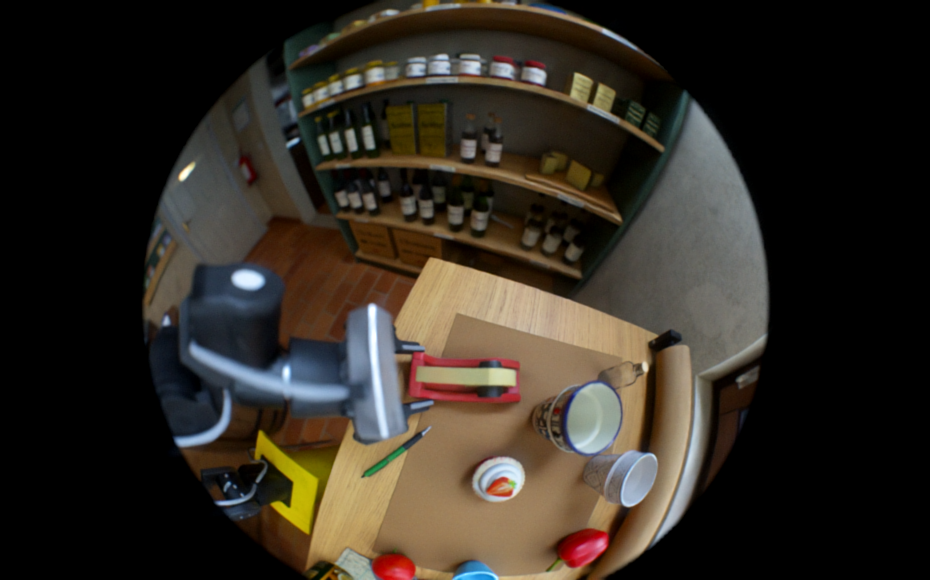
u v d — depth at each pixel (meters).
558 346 0.308
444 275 0.373
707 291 0.182
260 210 1.594
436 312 0.335
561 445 0.159
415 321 0.326
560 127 0.545
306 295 1.332
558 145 0.621
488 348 0.306
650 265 0.412
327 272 1.444
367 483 0.193
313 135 0.603
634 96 0.240
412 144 0.650
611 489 0.117
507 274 1.307
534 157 0.719
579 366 0.289
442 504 0.184
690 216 0.226
